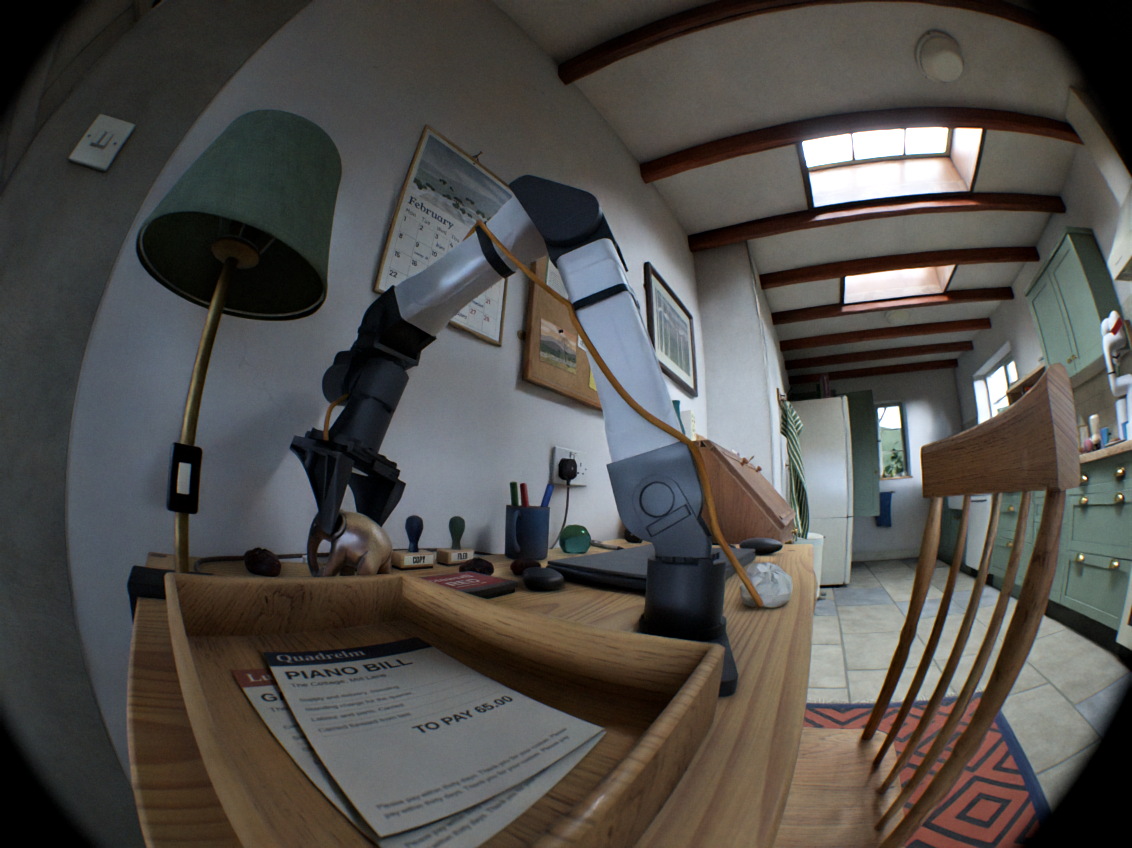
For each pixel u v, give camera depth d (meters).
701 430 1.990
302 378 0.476
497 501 0.771
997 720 0.383
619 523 1.171
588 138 1.274
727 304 2.124
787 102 1.135
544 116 1.037
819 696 1.114
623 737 0.134
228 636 0.161
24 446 0.131
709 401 2.106
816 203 1.713
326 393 0.463
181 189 0.169
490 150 0.823
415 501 0.616
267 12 0.306
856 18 0.583
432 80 0.667
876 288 2.495
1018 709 0.341
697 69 1.094
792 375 4.633
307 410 0.480
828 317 2.808
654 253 1.670
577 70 1.106
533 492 0.862
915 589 0.379
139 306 0.277
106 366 0.243
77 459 0.204
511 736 0.131
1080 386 0.821
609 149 1.422
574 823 0.051
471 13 0.765
